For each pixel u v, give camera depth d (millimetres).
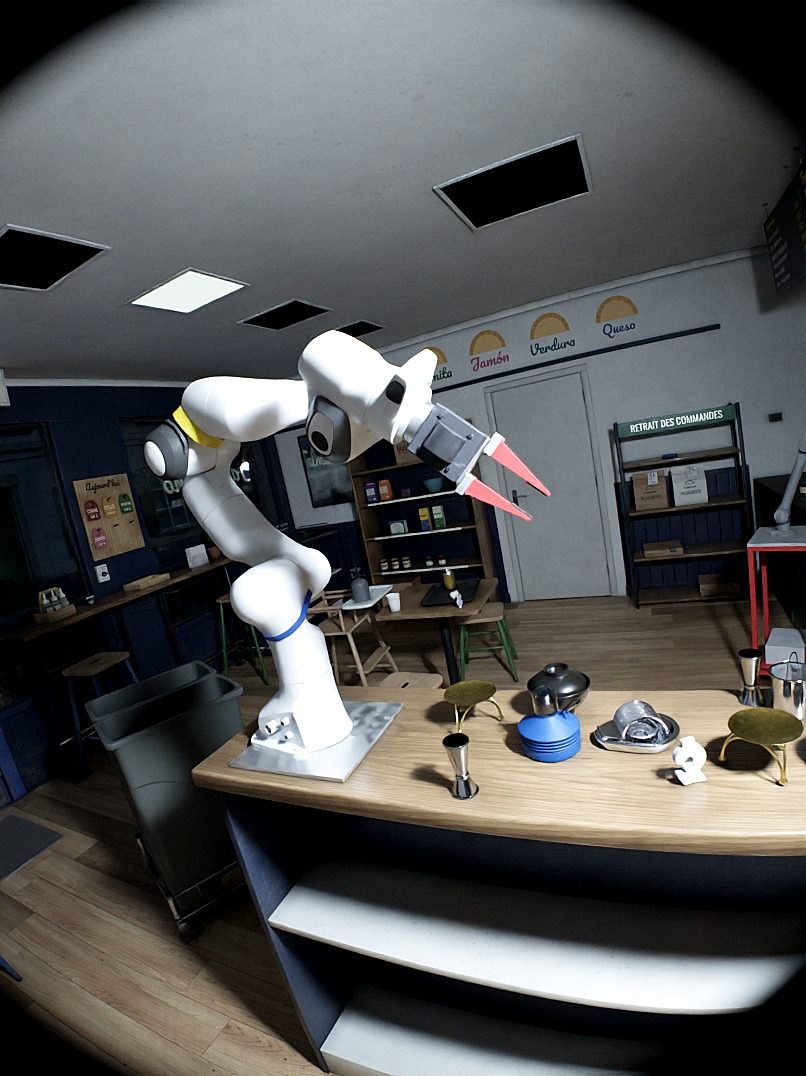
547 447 4547
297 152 1593
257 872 1124
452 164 1854
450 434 626
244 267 2449
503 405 4626
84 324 2662
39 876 2238
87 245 1839
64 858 2364
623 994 788
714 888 895
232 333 3500
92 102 1123
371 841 1241
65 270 1992
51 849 2447
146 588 3707
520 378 4495
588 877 1007
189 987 1572
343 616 3625
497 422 4683
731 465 3938
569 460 4492
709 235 3116
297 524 5887
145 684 2194
